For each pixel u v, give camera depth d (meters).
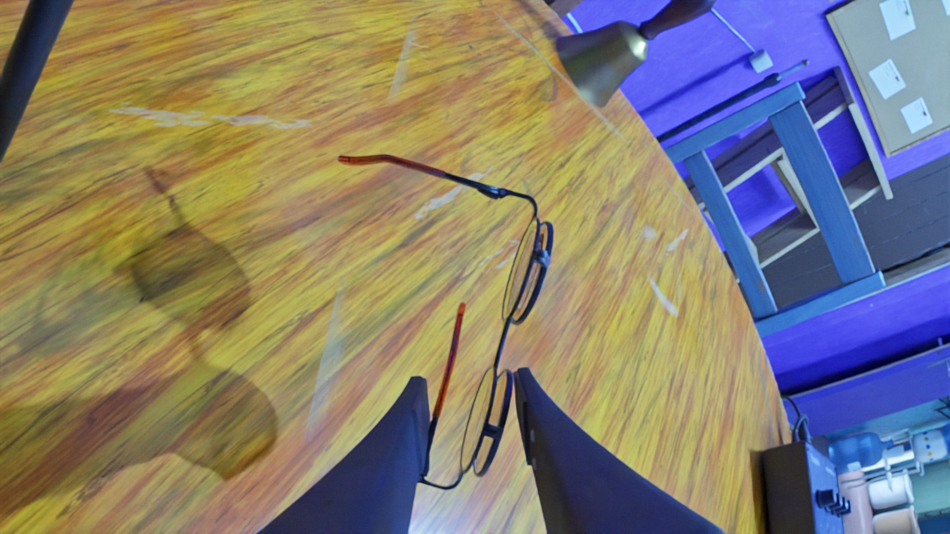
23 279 0.129
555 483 0.086
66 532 0.115
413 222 0.254
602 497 0.076
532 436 0.116
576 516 0.073
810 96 1.399
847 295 0.955
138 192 0.165
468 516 0.215
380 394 0.208
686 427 0.378
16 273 0.128
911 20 1.167
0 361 0.118
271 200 0.203
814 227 1.655
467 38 0.351
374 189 0.244
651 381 0.363
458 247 0.270
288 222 0.205
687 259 0.492
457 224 0.276
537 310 0.298
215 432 0.158
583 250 0.357
